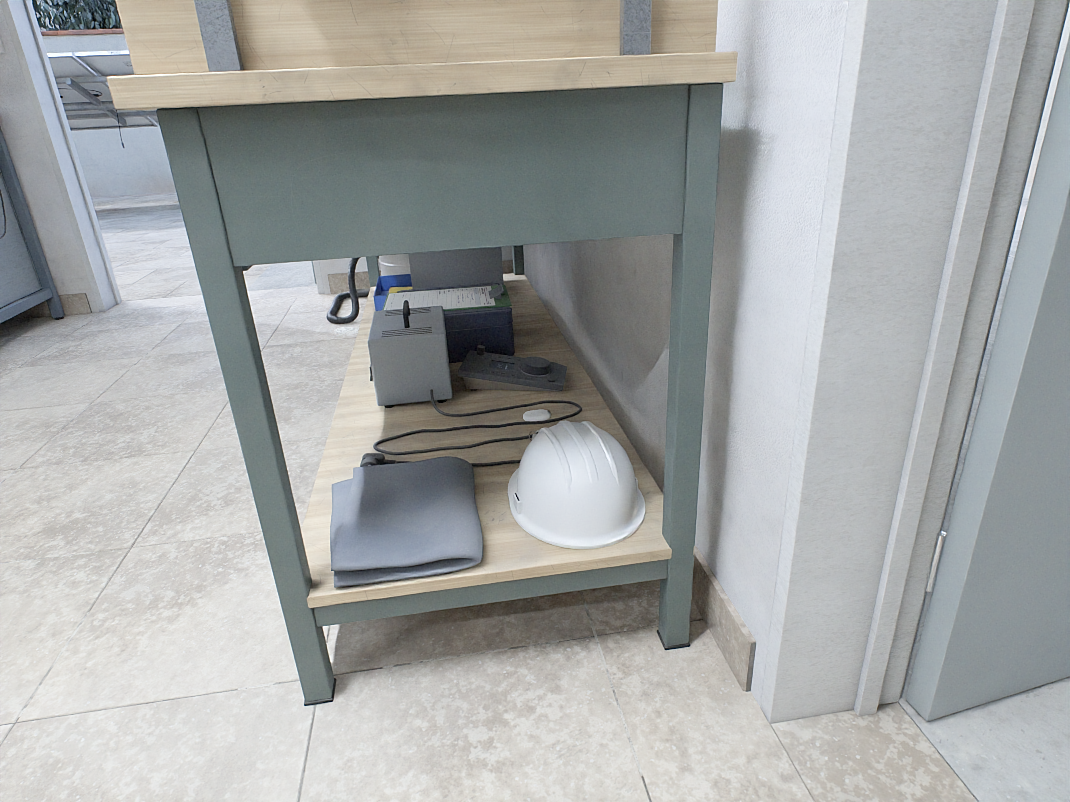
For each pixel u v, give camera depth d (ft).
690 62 2.376
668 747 3.040
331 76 2.221
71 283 10.383
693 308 2.822
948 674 2.970
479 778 2.941
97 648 3.778
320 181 2.415
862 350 2.403
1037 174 2.208
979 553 2.701
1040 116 2.180
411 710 3.292
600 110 2.467
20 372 8.141
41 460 5.953
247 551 4.562
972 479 2.632
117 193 28.042
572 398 5.044
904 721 3.109
